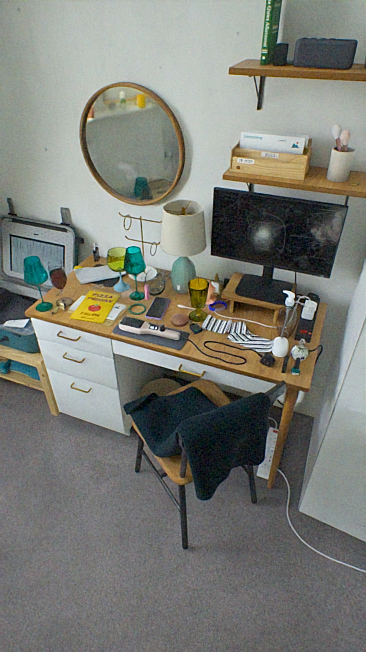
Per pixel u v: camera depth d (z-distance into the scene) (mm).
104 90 1601
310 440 2122
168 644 1465
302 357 1475
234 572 1644
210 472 1228
